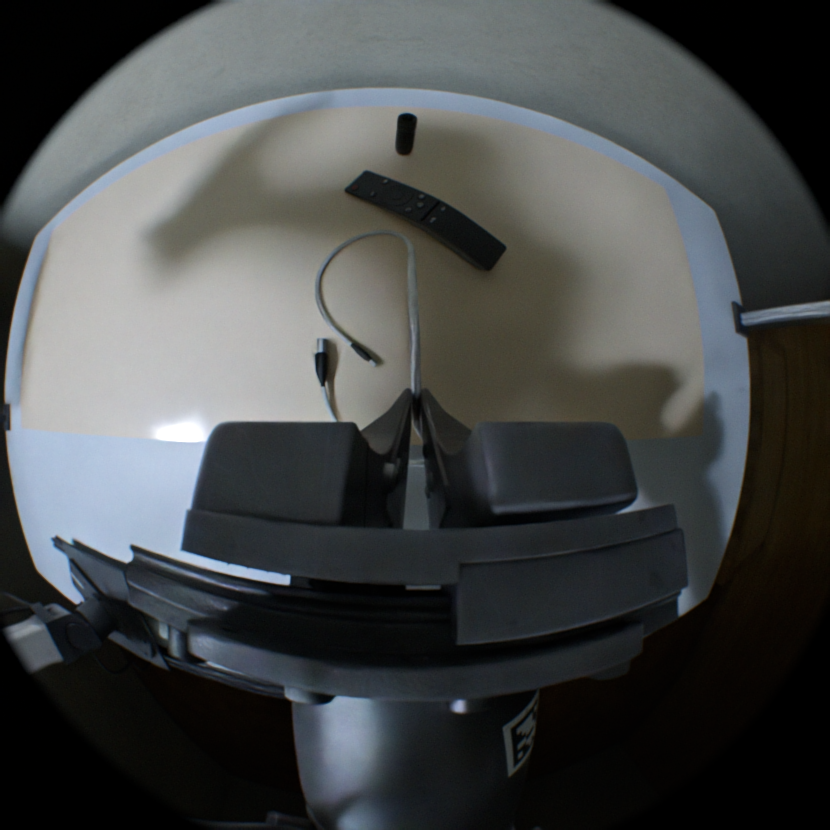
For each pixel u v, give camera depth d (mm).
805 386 783
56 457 239
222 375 262
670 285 297
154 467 261
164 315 251
